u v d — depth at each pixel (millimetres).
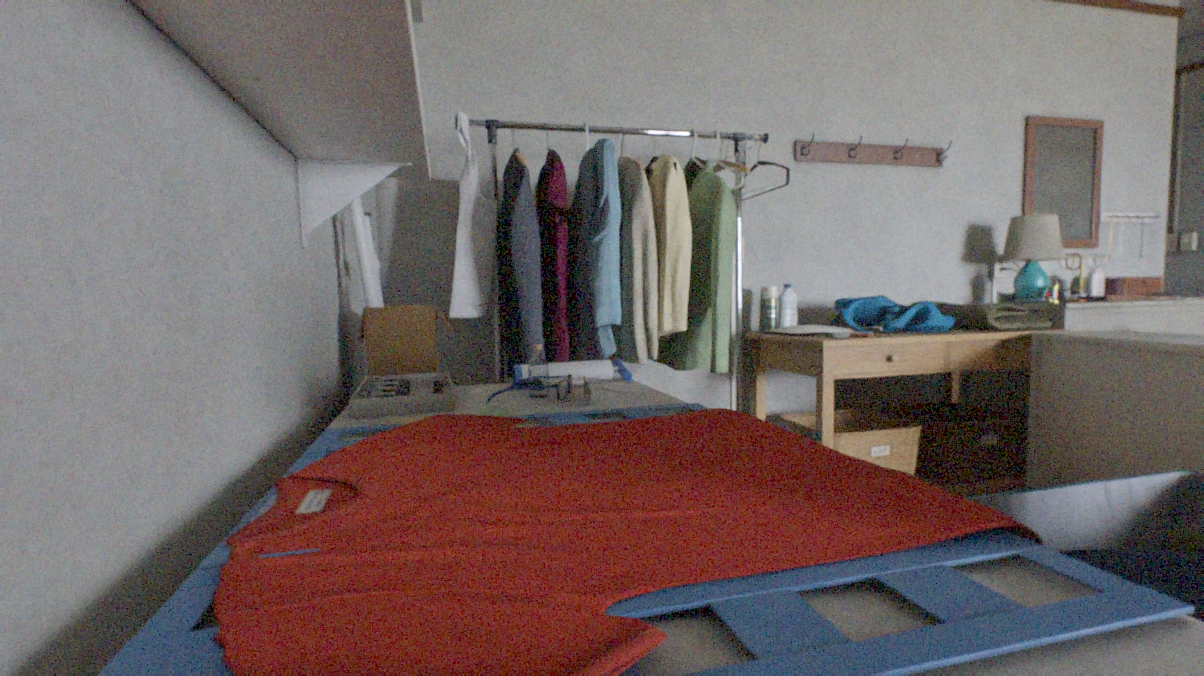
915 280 2858
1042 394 2234
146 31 507
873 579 393
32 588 344
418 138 902
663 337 2182
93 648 399
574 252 2051
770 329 2450
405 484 566
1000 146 2929
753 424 764
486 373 2370
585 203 1890
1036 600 363
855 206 2745
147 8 490
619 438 727
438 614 335
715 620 348
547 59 2343
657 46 2452
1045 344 2214
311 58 598
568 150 2389
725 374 2638
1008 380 2744
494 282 1986
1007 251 2717
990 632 313
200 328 593
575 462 637
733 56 2540
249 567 401
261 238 804
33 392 352
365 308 1280
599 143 1865
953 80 2831
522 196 1742
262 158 823
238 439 686
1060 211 3037
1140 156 3165
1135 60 3109
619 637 309
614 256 1808
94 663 400
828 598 370
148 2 481
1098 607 335
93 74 427
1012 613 331
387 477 594
